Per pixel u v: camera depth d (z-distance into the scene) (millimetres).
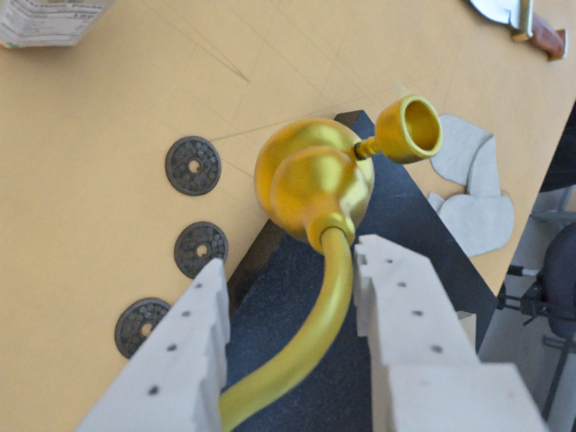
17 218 225
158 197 271
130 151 259
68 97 237
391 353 74
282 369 87
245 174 309
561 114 640
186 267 283
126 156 258
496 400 55
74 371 246
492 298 480
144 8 259
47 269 235
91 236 248
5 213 222
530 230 2641
